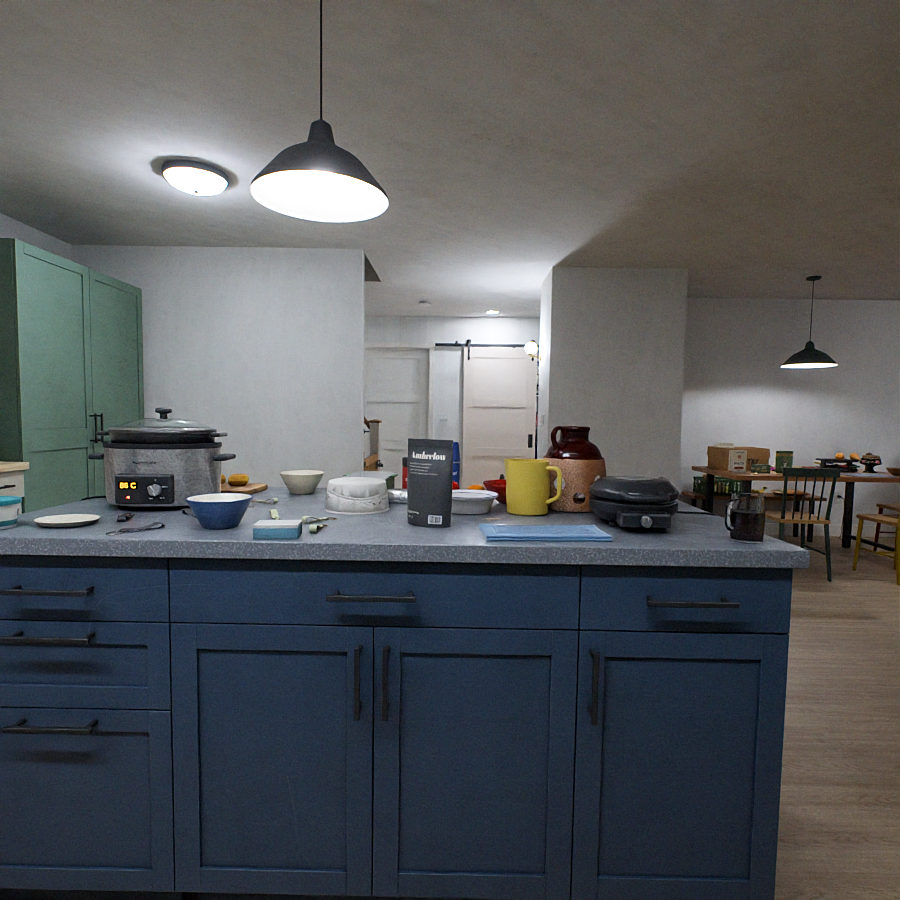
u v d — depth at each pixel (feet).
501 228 12.287
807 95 7.097
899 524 13.635
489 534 4.138
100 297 12.210
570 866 4.172
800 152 8.604
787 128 7.904
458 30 5.999
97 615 4.077
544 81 6.886
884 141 8.228
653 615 4.040
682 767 4.141
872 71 6.591
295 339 14.111
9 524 4.248
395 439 23.868
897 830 5.437
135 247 13.996
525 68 6.635
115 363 12.778
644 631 4.066
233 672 4.124
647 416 15.562
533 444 23.401
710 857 4.185
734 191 10.109
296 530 4.052
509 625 4.054
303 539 4.042
